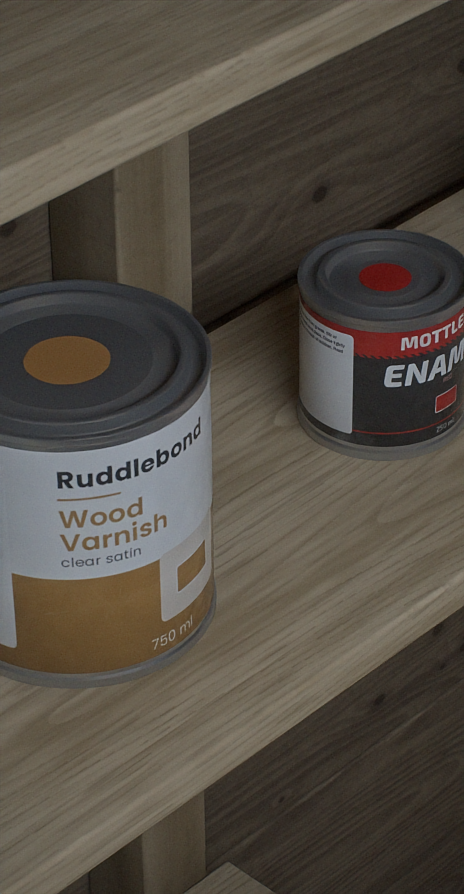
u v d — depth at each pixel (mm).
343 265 1133
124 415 958
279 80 852
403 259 1136
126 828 965
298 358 1197
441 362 1114
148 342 1001
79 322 1012
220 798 1475
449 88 1357
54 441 947
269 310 1230
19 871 935
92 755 984
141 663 1017
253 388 1178
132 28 850
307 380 1135
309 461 1133
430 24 1322
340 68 1283
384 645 1047
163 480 975
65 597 989
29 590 990
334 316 1099
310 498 1112
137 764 980
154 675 1021
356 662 1036
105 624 999
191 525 1002
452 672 1610
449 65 1348
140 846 1356
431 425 1130
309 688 1019
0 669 1020
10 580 990
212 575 1042
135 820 968
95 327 1009
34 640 1004
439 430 1135
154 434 960
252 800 1501
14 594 994
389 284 1118
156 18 855
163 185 1150
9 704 1008
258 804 1507
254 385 1180
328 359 1115
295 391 1176
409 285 1118
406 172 1359
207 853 1489
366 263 1132
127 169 1128
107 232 1145
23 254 1170
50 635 1001
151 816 974
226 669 1024
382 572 1071
